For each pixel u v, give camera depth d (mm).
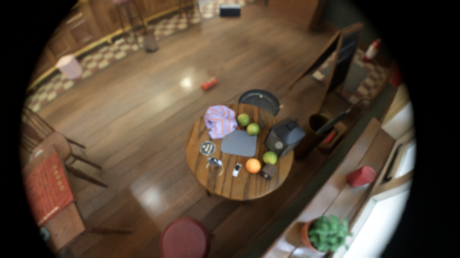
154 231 1423
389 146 776
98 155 1764
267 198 1548
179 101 2097
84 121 1981
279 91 2162
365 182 616
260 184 869
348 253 533
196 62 2442
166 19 3102
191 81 2258
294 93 2146
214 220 1466
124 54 2591
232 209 1507
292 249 587
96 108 2072
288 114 1990
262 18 3080
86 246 1344
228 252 1347
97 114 2026
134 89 2209
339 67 1654
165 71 2361
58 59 2323
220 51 2561
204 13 3183
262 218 1468
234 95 2134
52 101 2167
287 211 1247
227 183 873
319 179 1226
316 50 2604
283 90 2170
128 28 2665
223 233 1416
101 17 2340
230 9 2977
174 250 968
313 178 1459
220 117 1029
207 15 3138
